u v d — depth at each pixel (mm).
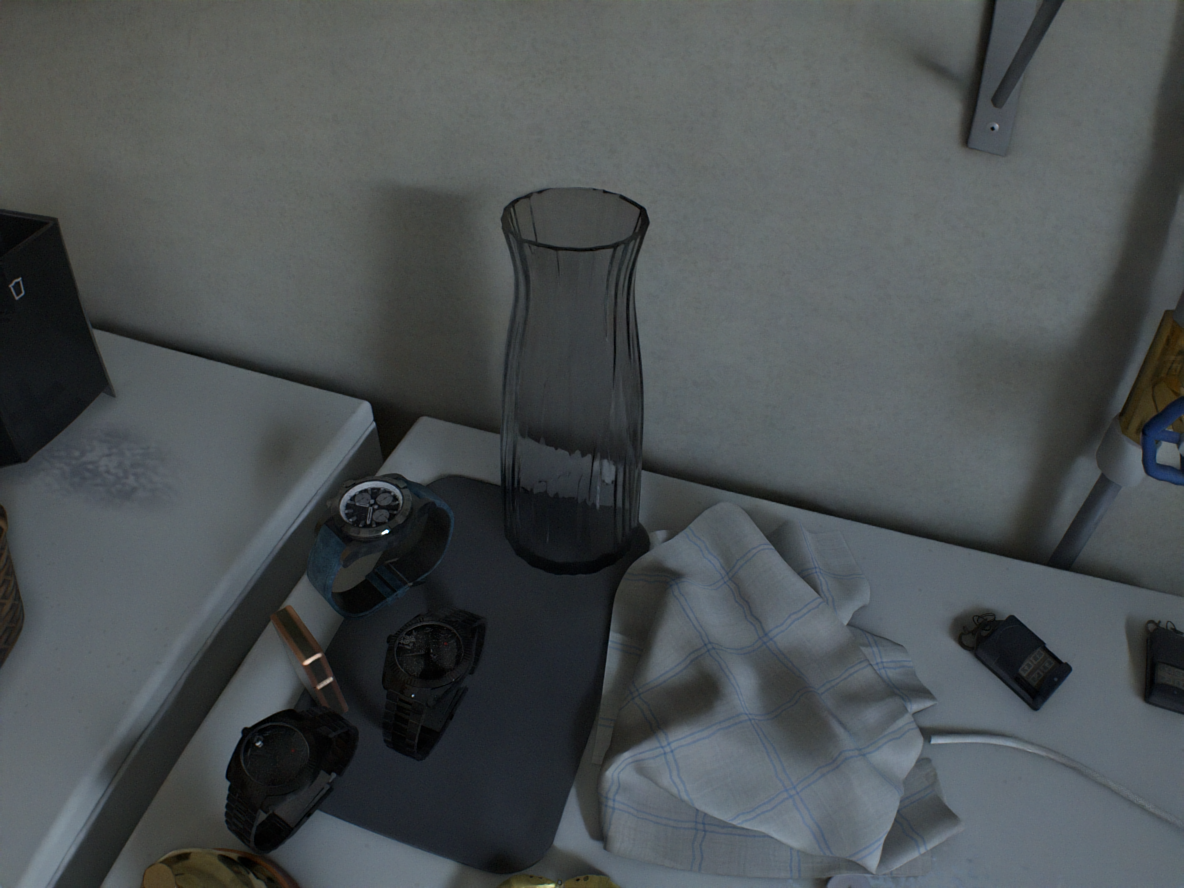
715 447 575
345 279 585
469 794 354
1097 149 356
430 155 495
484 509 497
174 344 707
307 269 591
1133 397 400
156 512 484
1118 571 522
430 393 632
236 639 464
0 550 360
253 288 623
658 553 468
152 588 436
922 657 424
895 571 473
